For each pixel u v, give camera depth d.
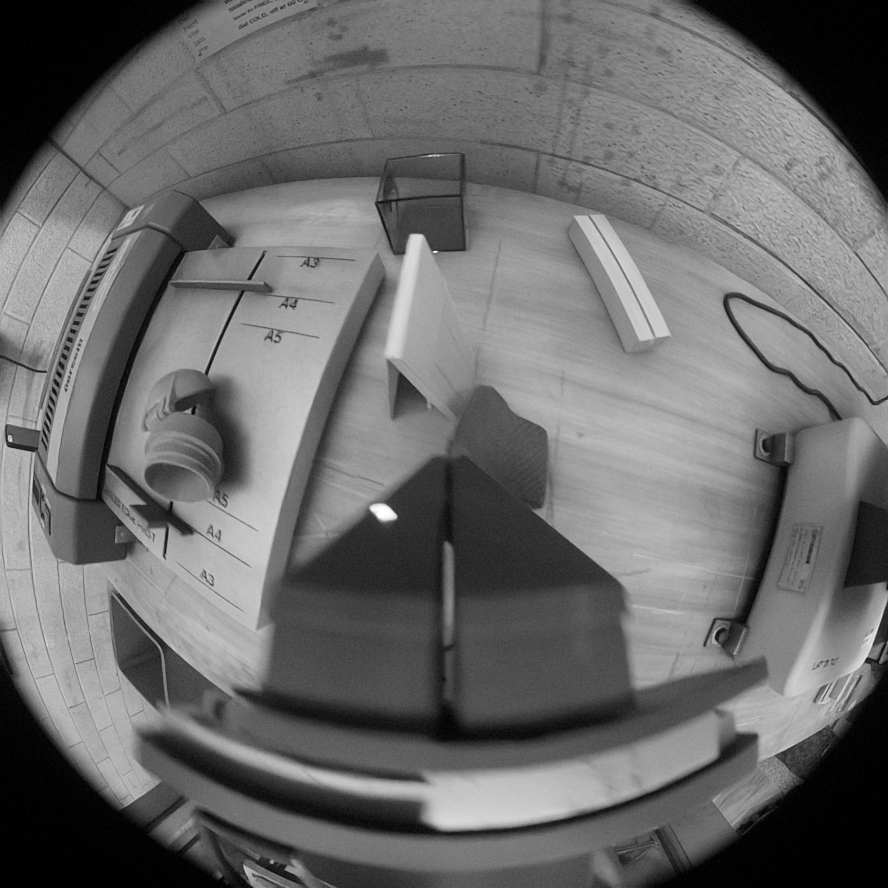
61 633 0.342
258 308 0.236
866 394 0.201
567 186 0.312
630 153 0.223
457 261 0.291
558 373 0.265
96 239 0.369
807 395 0.229
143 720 0.589
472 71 0.182
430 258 0.139
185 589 0.268
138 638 0.686
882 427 0.188
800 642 0.108
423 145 0.305
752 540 0.219
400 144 0.308
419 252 0.126
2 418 0.218
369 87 0.215
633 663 0.216
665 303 0.265
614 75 0.136
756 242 0.229
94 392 0.204
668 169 0.217
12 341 0.213
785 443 0.202
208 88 0.168
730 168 0.164
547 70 0.159
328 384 0.231
